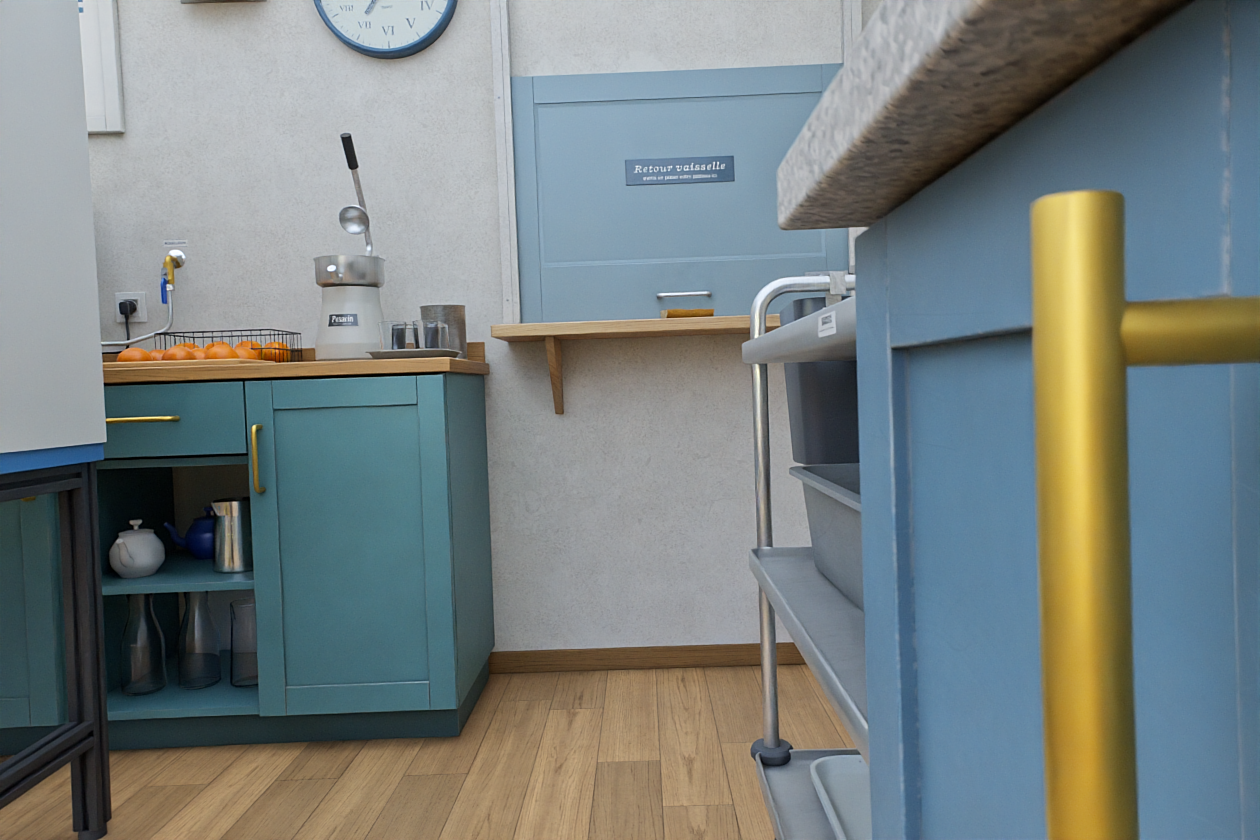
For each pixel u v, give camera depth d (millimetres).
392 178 2518
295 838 1651
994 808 296
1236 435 157
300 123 2516
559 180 2488
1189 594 186
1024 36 192
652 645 2552
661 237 2490
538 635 2555
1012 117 252
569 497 2541
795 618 981
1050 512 131
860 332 415
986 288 265
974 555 304
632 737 2054
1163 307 129
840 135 291
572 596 2550
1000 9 177
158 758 2050
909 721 375
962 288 284
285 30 2508
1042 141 226
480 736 2094
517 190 2485
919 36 210
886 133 262
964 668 318
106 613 2199
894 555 374
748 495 2535
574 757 1955
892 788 390
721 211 2485
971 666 311
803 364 1445
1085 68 214
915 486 366
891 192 346
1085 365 127
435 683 2020
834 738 2010
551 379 2414
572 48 2500
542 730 2116
